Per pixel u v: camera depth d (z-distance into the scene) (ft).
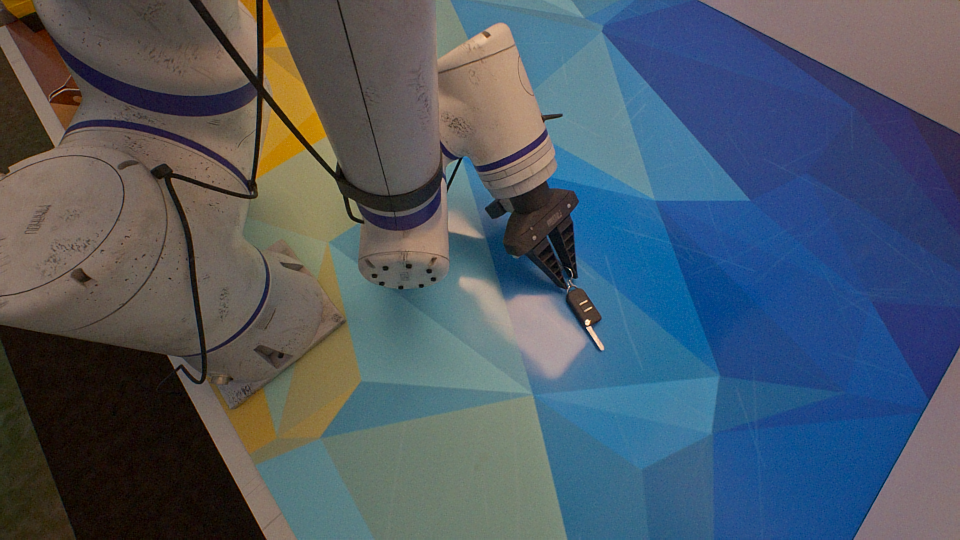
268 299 1.386
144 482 4.021
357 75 0.582
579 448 1.501
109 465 4.095
